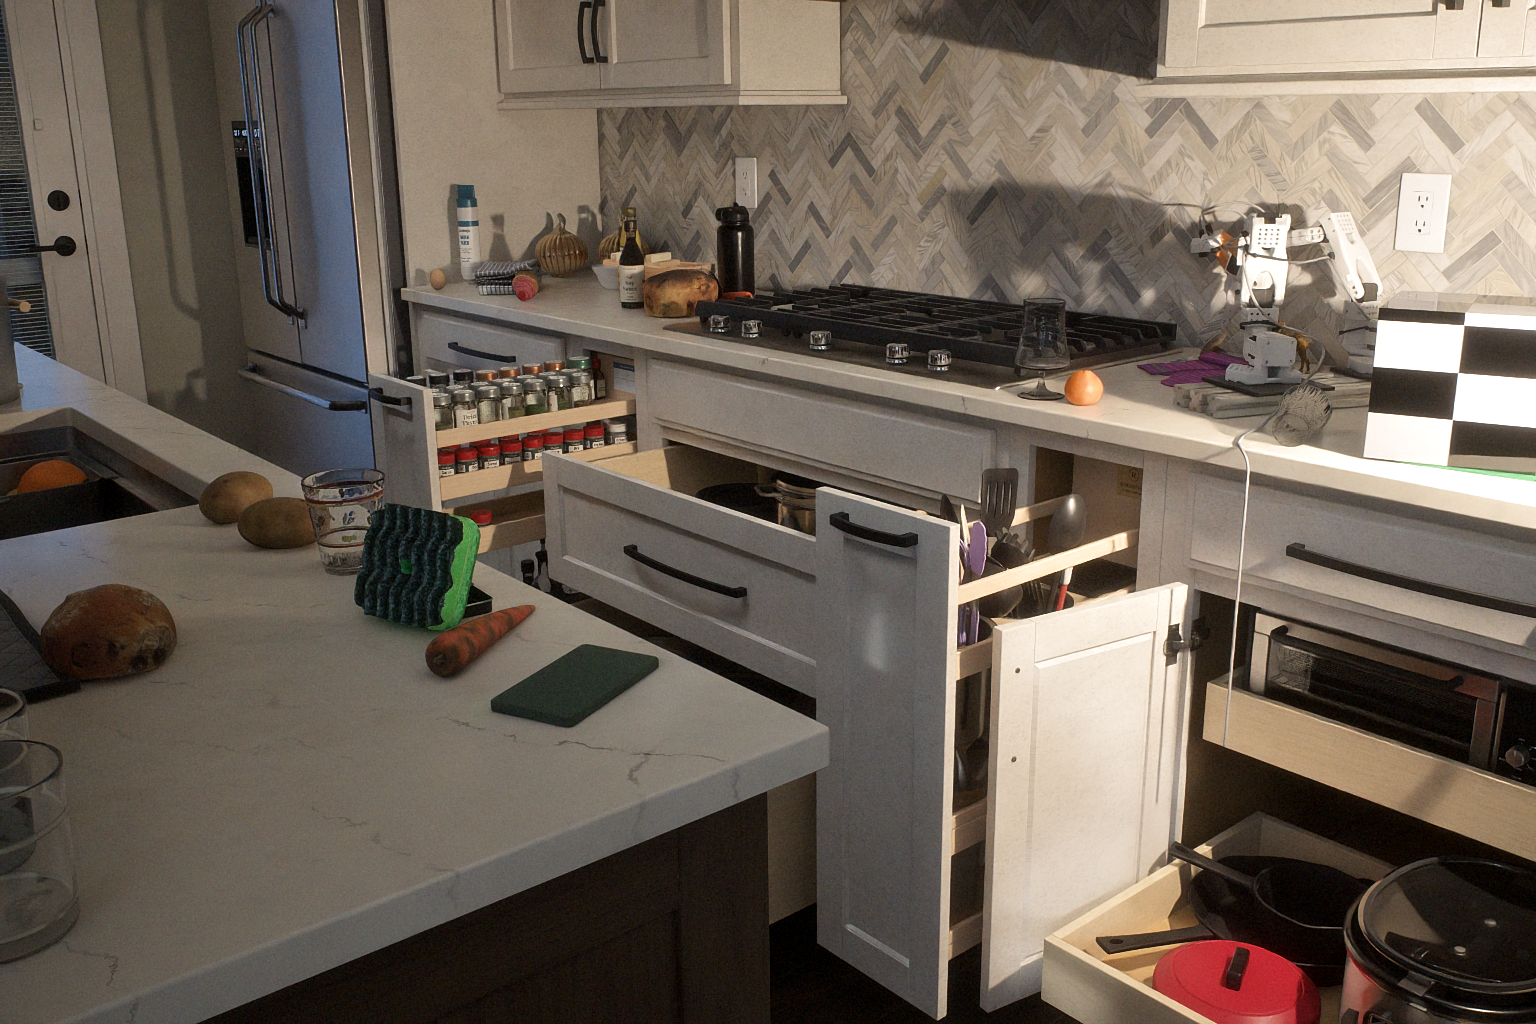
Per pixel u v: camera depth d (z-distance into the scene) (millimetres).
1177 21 2130
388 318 3695
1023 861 1897
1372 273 2161
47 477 1966
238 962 737
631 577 2585
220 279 4625
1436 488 1625
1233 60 2071
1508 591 1602
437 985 864
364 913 781
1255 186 2424
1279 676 1978
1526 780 1688
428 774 938
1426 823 2382
